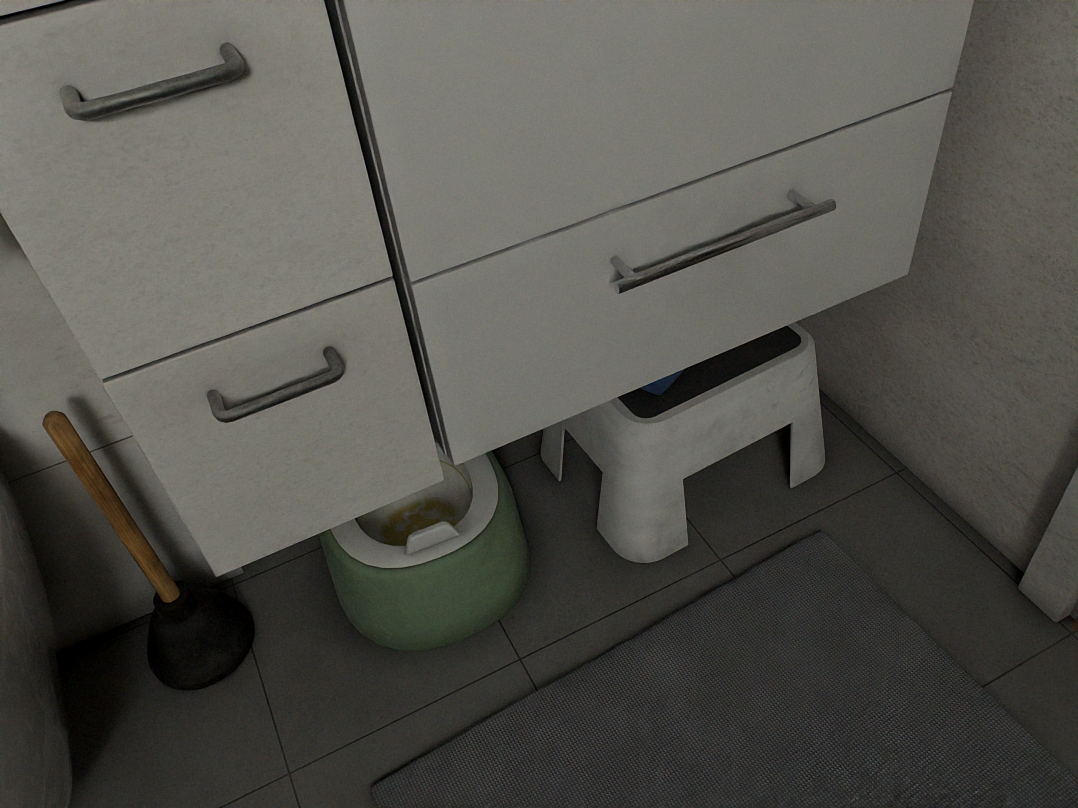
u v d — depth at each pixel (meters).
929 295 1.122
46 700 0.819
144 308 0.643
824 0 0.765
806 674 1.079
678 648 1.114
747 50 0.760
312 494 0.829
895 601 1.145
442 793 1.013
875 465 1.304
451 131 0.681
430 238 0.731
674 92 0.752
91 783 1.066
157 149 0.581
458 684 1.116
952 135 0.995
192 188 0.607
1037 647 1.084
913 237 1.025
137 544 1.023
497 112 0.689
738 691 1.071
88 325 0.632
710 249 0.827
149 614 1.230
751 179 0.854
